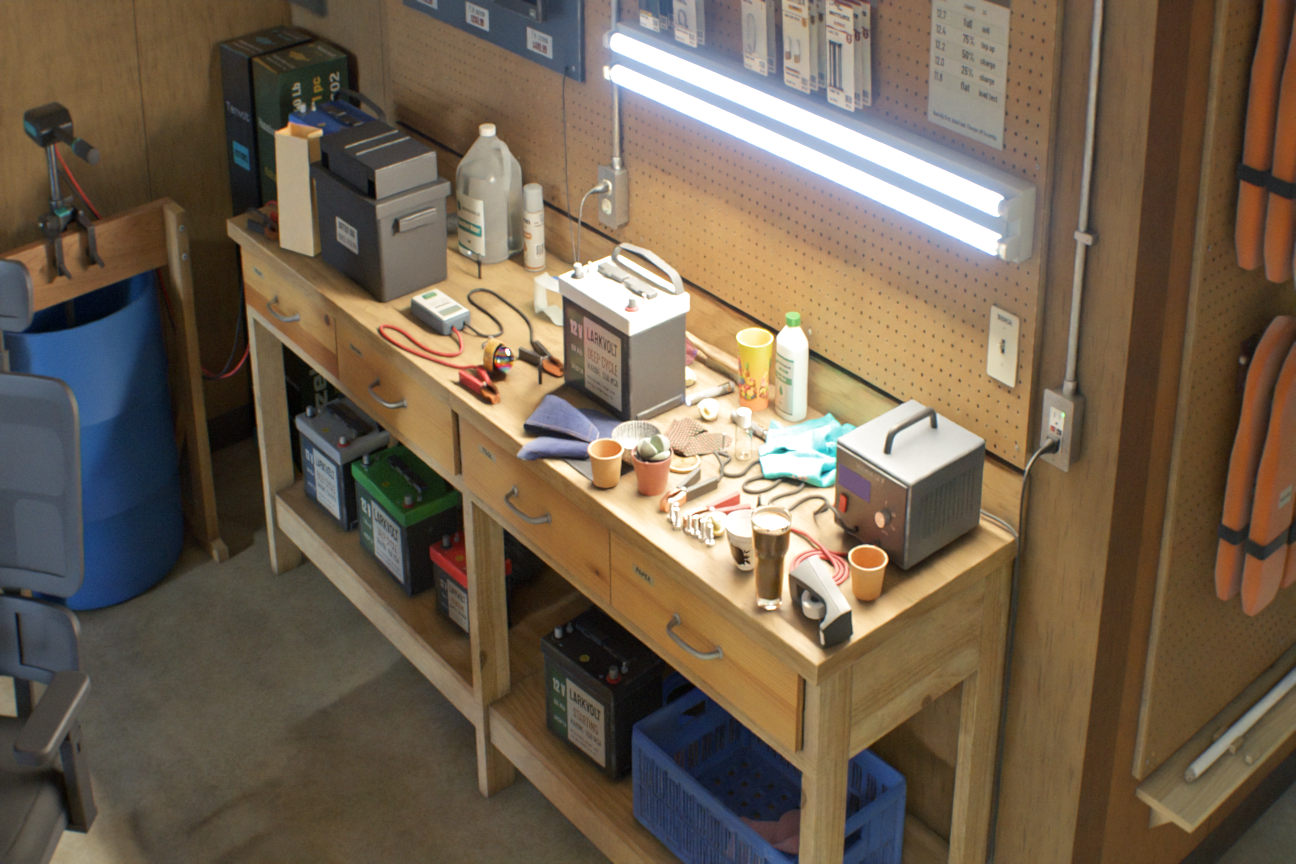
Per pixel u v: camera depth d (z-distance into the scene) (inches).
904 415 127.10
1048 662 128.12
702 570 122.67
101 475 180.63
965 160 120.85
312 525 183.69
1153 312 116.08
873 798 139.33
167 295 189.40
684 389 142.96
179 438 198.30
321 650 181.01
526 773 155.18
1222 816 150.69
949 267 125.69
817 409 142.17
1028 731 131.58
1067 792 129.54
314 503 187.48
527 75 165.16
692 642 125.42
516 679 161.19
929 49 122.05
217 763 165.00
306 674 177.43
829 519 128.33
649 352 138.94
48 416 132.94
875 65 126.89
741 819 131.81
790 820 143.50
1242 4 111.79
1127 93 109.86
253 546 197.93
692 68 140.03
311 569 193.99
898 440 123.97
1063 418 118.85
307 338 168.63
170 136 199.67
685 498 130.09
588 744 150.10
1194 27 110.05
